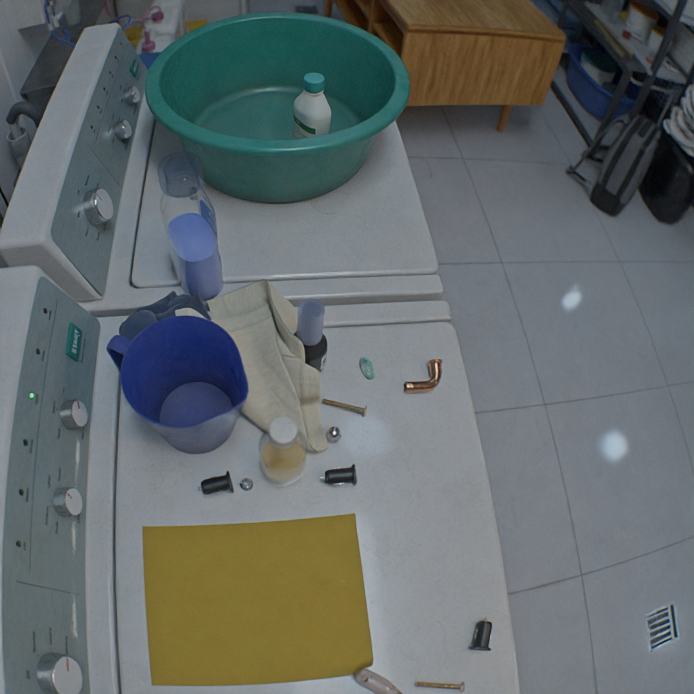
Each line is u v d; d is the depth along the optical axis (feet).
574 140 8.629
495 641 1.964
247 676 1.871
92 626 1.927
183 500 2.267
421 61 6.366
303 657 1.926
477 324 6.467
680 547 4.943
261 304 2.793
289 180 2.965
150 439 2.406
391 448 2.439
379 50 3.189
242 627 1.983
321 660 1.922
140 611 1.988
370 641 1.970
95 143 2.947
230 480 2.252
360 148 3.012
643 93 7.182
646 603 4.619
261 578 2.102
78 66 3.125
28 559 1.733
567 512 5.241
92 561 2.084
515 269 6.951
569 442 5.680
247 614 2.015
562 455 5.596
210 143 2.619
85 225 2.714
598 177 7.417
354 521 2.247
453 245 7.105
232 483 2.305
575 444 5.667
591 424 5.801
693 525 5.076
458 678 1.878
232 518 2.238
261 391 2.457
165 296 2.797
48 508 1.945
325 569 2.134
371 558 2.169
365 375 2.617
